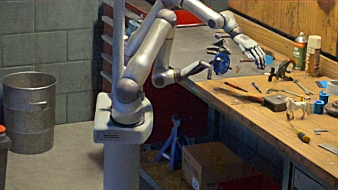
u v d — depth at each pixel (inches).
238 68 177.21
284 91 165.99
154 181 195.23
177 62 181.11
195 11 160.93
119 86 151.57
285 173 145.30
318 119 152.74
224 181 180.63
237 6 206.95
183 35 201.59
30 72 228.93
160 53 161.43
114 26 157.74
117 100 153.30
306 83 171.83
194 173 190.61
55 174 211.49
